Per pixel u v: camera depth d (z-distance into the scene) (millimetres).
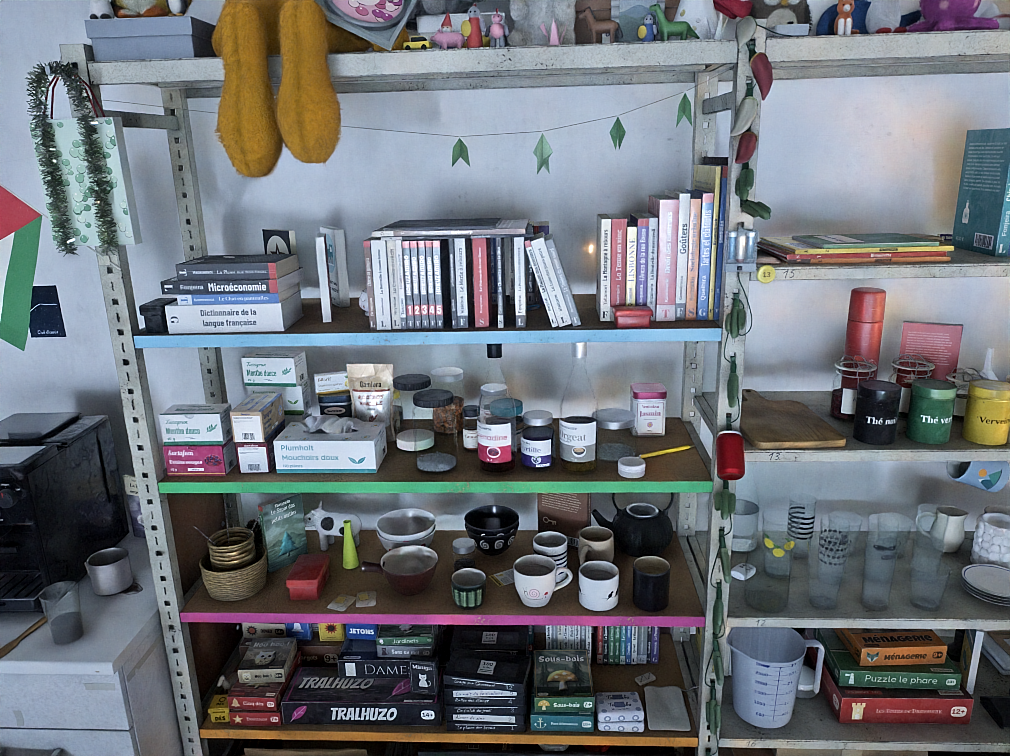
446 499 2258
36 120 1385
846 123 1904
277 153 1349
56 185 1404
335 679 1878
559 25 1391
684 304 1543
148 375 2196
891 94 1880
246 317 1542
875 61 1556
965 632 1932
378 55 1366
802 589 1750
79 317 2157
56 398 2231
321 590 1787
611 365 2114
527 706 1862
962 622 1628
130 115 1568
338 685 1856
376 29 1349
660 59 1343
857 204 1958
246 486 1626
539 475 1618
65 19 1932
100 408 2233
